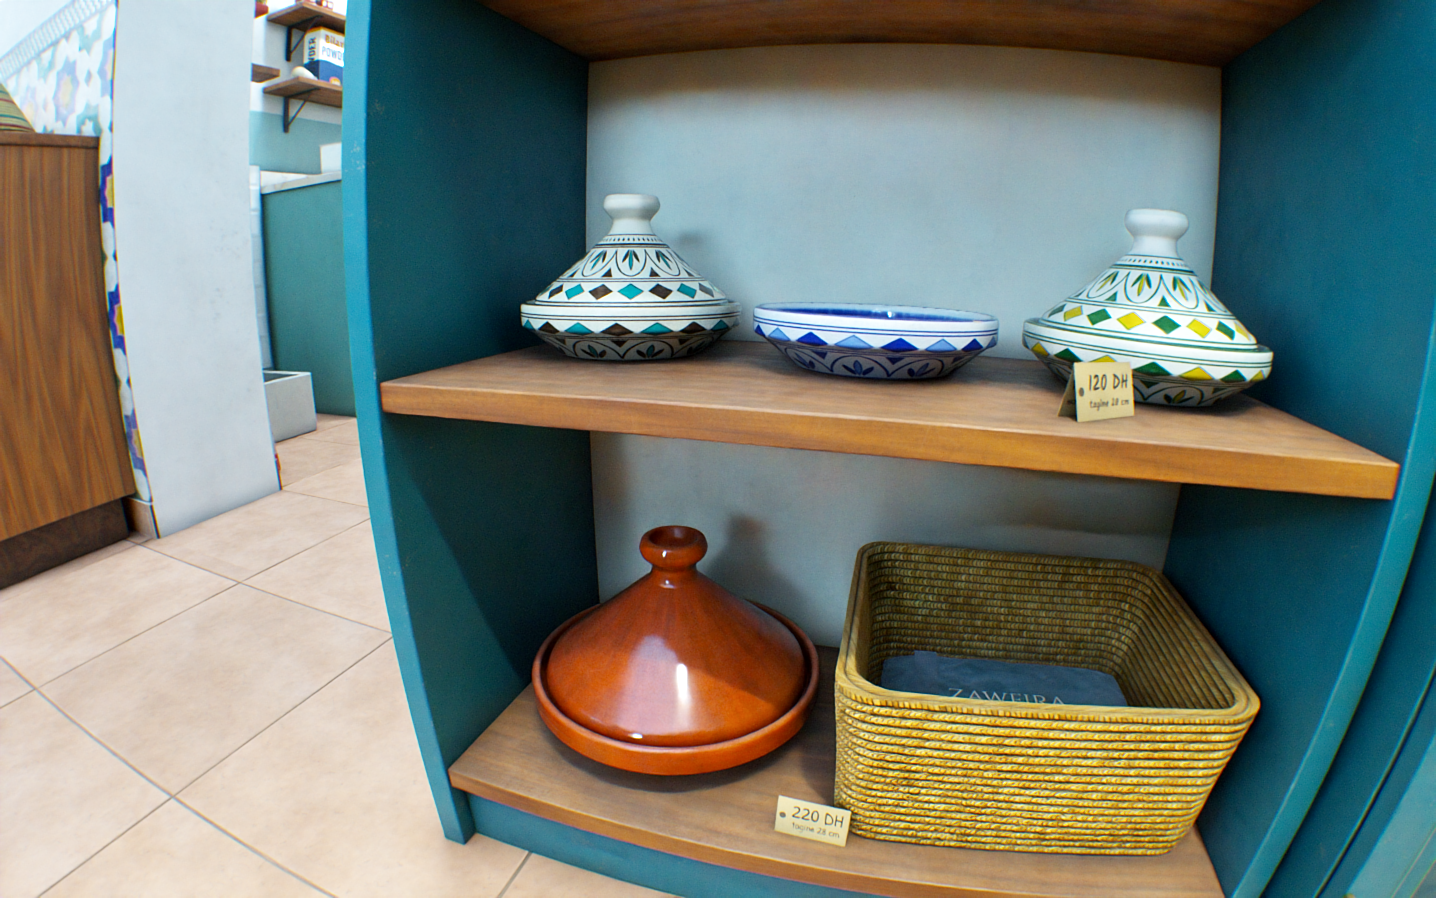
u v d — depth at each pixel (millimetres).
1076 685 586
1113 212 570
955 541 690
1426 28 230
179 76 1023
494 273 556
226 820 513
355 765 629
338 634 883
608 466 773
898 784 448
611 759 501
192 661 759
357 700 741
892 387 445
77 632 763
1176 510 619
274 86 2007
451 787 530
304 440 1918
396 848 529
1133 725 390
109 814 473
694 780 538
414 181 442
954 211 610
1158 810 407
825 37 577
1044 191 583
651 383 438
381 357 434
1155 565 640
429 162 454
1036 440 335
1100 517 644
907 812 455
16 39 964
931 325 428
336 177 2006
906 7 487
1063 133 564
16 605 793
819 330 442
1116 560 629
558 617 721
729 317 544
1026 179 585
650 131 663
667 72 643
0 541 830
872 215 631
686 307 504
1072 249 590
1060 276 599
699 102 643
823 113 617
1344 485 293
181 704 668
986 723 411
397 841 538
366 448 447
